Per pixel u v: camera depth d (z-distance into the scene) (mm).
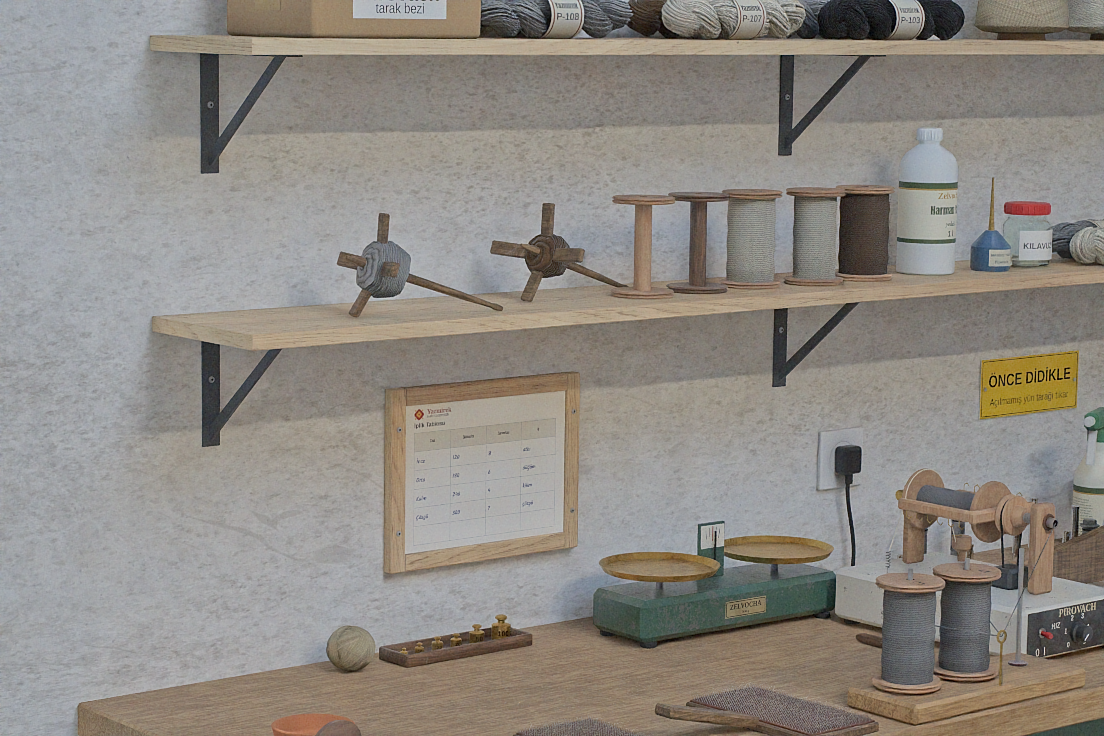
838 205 3814
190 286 3164
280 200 3229
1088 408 4204
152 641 3186
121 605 3154
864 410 3893
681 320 3653
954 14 3668
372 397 3346
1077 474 4022
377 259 3123
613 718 3091
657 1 3459
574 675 3287
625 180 3563
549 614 3565
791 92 3729
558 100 3477
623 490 3622
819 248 3578
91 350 3091
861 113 3822
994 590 3462
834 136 3794
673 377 3655
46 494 3076
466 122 3389
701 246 3475
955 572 3176
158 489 3168
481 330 3166
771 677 3291
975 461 4055
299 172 3241
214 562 3228
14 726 3084
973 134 3972
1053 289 4121
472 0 3123
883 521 3944
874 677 3153
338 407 3315
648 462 3644
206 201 3165
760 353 3752
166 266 3141
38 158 3022
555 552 3559
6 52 2983
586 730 2986
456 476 3426
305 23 2991
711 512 3727
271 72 3042
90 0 3041
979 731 3138
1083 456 4209
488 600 3497
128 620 3162
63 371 3072
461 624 3474
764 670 3325
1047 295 4114
